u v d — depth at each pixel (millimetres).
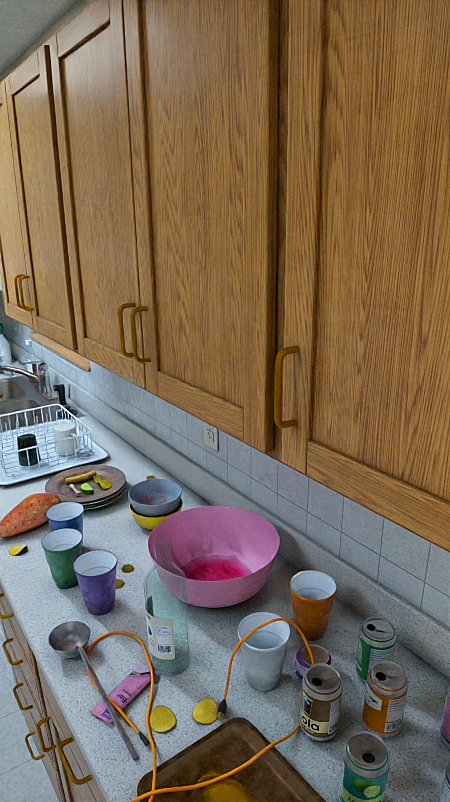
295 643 1073
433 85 464
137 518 1439
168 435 1771
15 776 1703
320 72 557
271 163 656
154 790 759
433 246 500
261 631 1001
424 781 790
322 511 1200
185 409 958
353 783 713
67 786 1284
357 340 603
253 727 868
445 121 462
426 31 457
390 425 589
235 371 817
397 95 495
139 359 1019
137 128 895
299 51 571
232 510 1339
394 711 833
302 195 615
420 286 521
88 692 965
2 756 1771
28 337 3010
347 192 570
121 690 949
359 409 623
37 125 1320
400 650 1047
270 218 678
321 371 662
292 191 627
